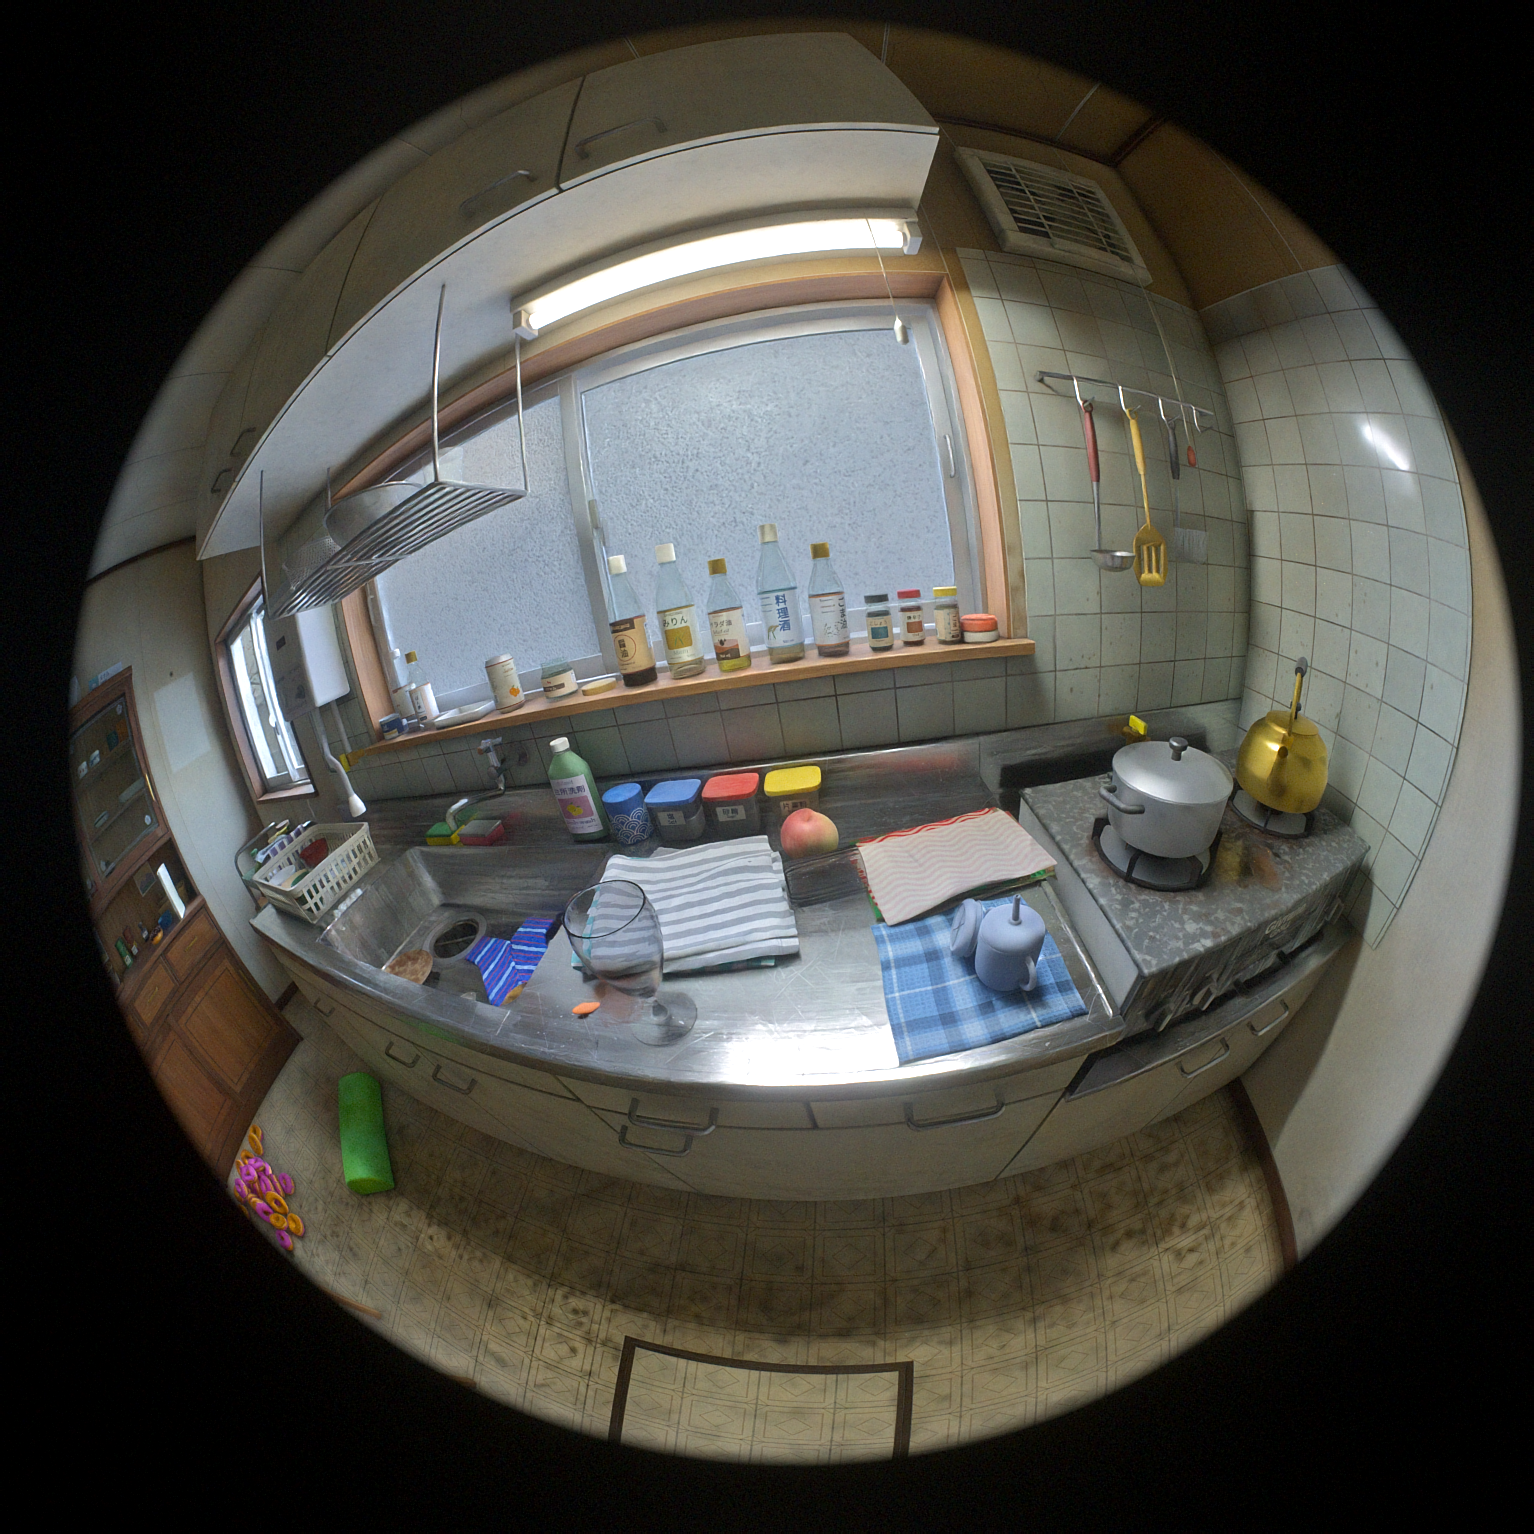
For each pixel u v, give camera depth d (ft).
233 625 2.613
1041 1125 1.415
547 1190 2.079
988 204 1.126
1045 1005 1.177
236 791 3.188
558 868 2.699
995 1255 1.399
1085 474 1.924
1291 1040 1.261
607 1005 1.453
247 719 3.262
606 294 1.350
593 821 2.606
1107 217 0.935
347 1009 1.665
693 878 2.057
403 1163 1.773
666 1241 1.802
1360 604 0.975
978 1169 1.693
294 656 2.102
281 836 2.836
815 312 1.945
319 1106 1.826
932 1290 1.250
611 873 2.018
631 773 2.760
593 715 2.625
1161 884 1.434
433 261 0.638
